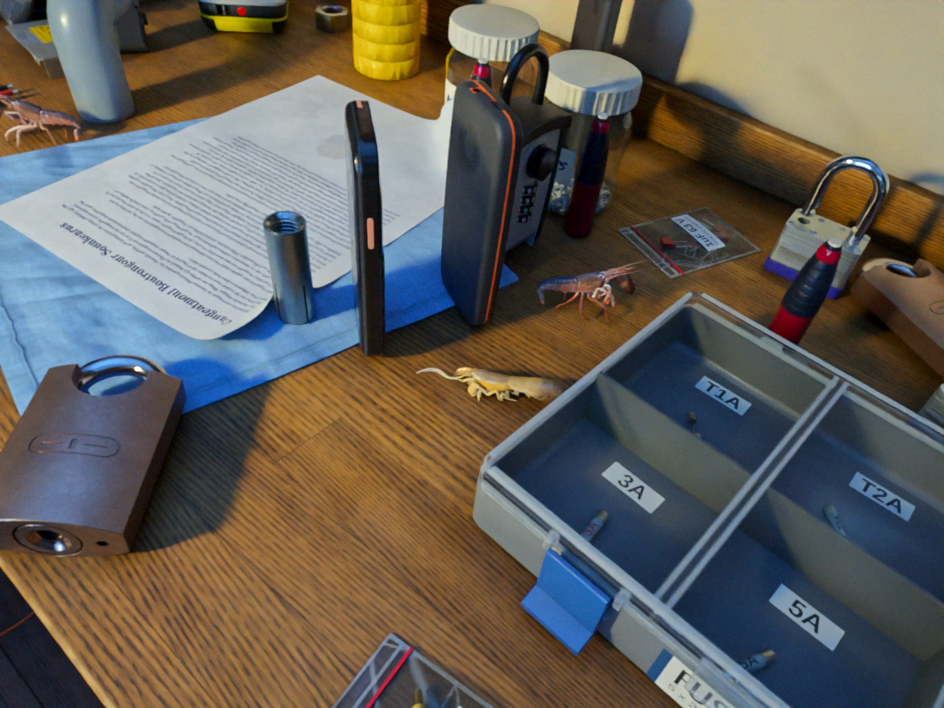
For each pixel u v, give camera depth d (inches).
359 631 11.16
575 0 23.79
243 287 16.46
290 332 15.61
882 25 18.45
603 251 19.07
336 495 12.86
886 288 17.51
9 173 18.72
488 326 16.49
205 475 12.88
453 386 15.04
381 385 14.85
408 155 21.53
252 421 13.85
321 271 17.15
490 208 13.69
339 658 10.83
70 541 11.20
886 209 20.04
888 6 18.17
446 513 12.82
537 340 16.32
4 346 14.50
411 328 16.18
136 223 17.74
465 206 14.60
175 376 14.39
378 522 12.55
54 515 10.80
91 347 14.71
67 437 11.73
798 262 18.53
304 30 27.37
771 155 21.42
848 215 20.81
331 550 12.08
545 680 10.91
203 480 12.80
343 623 11.22
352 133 11.93
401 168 20.90
